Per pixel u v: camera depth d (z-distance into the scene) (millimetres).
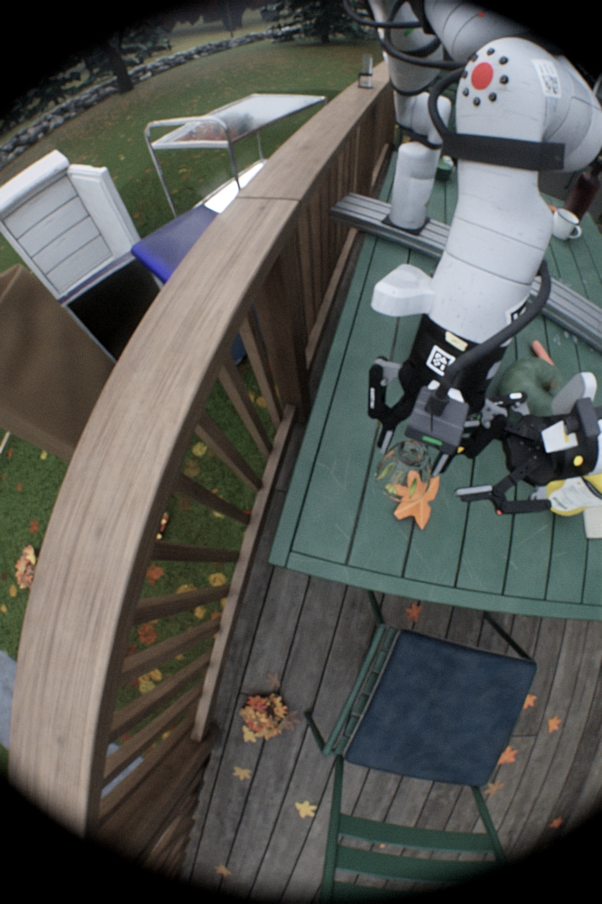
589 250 784
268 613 1115
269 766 887
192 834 730
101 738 229
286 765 889
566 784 743
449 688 595
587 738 822
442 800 797
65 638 257
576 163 126
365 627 1091
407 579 475
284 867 675
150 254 967
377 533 502
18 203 1026
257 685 1015
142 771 500
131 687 987
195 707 973
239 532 1223
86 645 257
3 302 632
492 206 150
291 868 673
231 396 766
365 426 565
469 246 175
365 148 1295
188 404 352
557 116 95
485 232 162
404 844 337
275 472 1145
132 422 345
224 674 1028
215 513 1249
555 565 468
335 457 546
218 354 388
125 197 2234
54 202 1202
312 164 554
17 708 217
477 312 195
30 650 248
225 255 440
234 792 834
